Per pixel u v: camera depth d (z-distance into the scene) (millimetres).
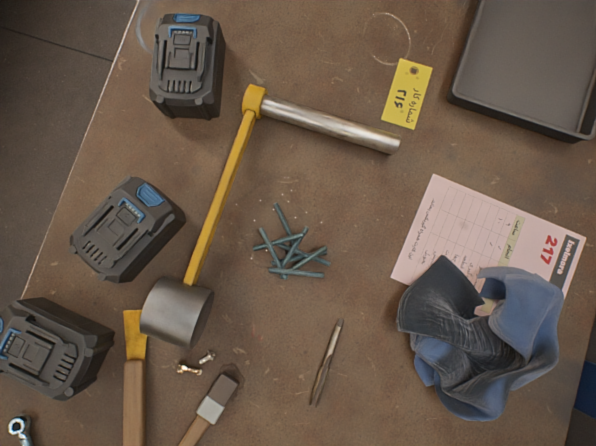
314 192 510
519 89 520
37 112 1358
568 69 523
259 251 502
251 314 493
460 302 490
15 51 1383
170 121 522
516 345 417
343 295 495
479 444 474
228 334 490
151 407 481
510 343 420
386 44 533
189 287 448
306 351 488
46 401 482
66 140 1346
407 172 513
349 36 534
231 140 519
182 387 483
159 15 539
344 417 479
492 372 437
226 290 497
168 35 467
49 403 482
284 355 487
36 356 426
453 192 509
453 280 492
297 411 480
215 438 477
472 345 446
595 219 504
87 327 460
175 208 470
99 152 518
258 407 480
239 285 497
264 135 519
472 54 526
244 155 516
